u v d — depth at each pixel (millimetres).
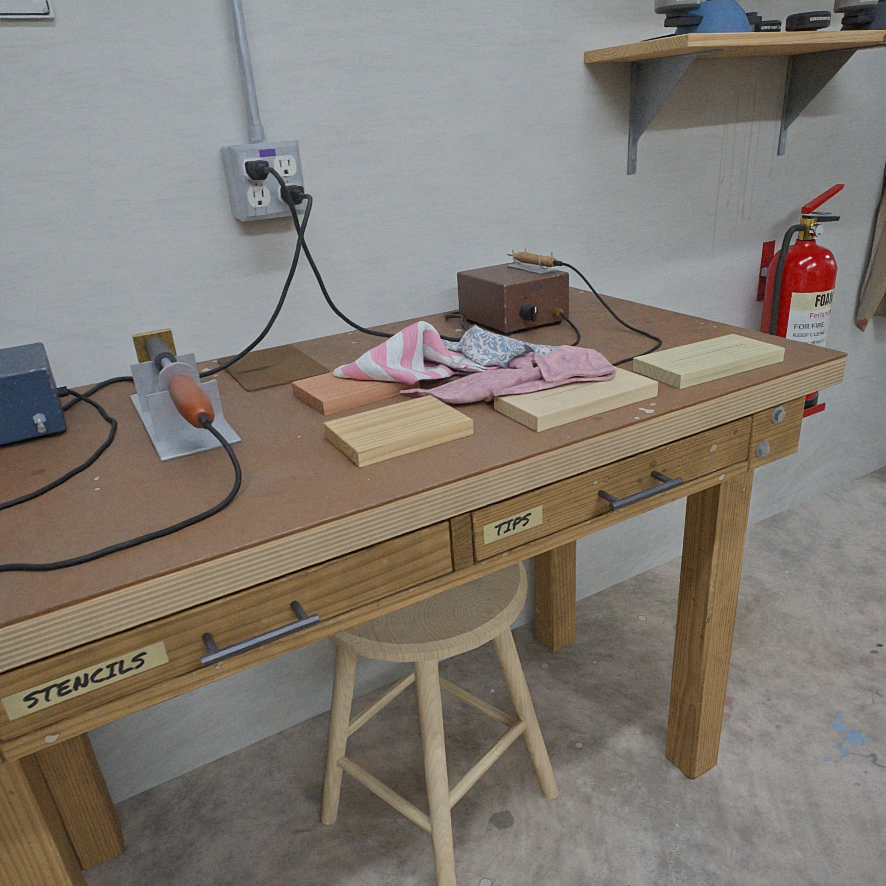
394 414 830
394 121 1174
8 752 614
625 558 1847
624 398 851
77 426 917
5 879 695
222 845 1252
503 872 1173
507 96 1257
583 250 1451
